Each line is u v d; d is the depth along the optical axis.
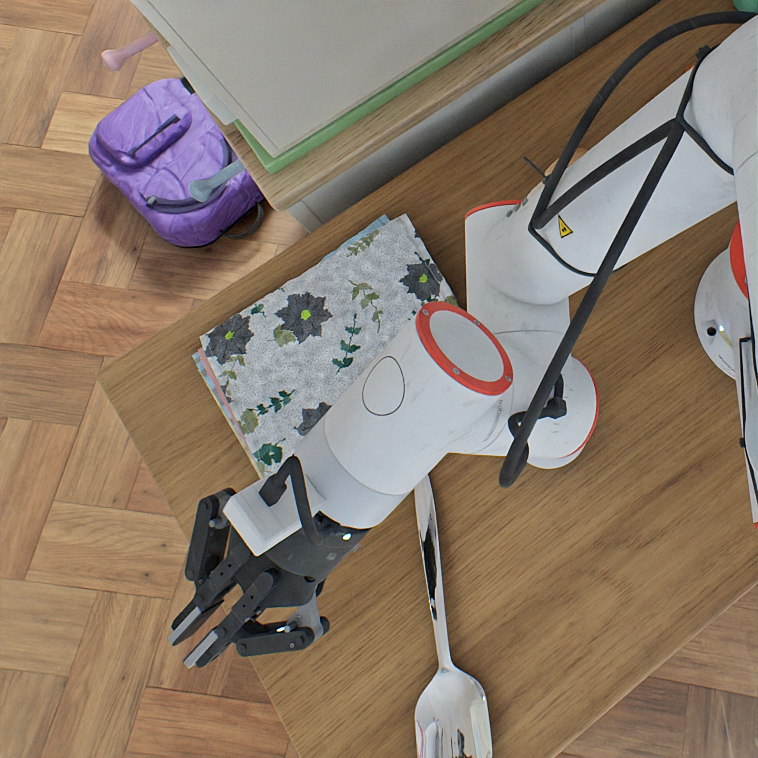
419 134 1.123
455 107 1.125
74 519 1.705
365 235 1.061
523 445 0.534
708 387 1.013
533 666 0.935
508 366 0.712
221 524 0.762
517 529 0.974
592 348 1.029
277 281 1.061
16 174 1.909
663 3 1.160
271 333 1.013
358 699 0.931
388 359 0.680
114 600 1.663
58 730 1.607
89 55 1.988
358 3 0.919
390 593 0.959
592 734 1.581
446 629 0.936
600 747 1.575
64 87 1.966
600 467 0.990
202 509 0.756
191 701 1.613
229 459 1.003
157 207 1.755
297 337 1.011
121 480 1.723
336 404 0.707
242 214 1.834
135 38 1.999
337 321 1.015
